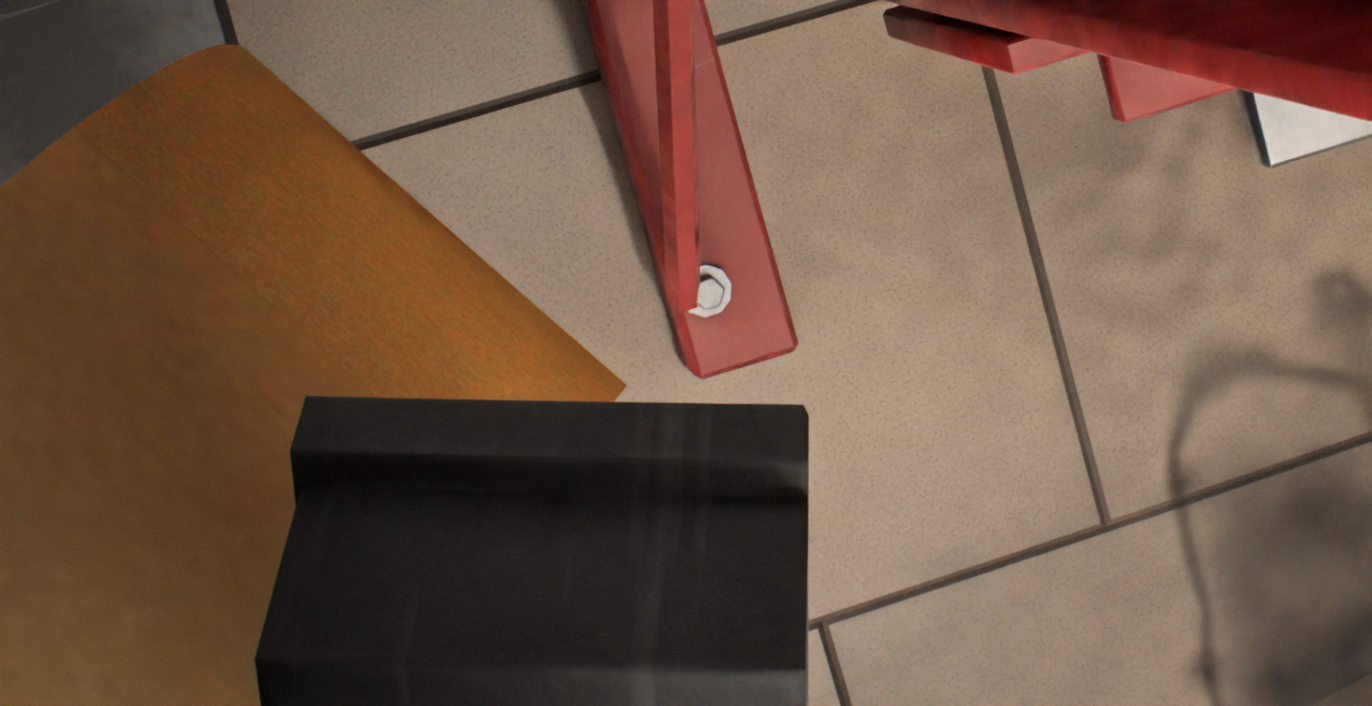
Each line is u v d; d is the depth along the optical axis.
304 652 0.128
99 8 0.445
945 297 1.407
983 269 1.411
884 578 1.410
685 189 1.222
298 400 0.227
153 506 0.215
